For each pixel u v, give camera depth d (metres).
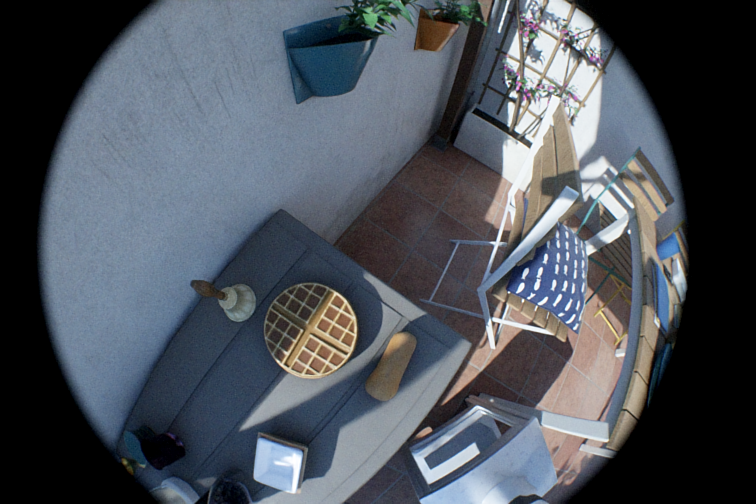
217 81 0.226
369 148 0.791
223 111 0.272
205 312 0.414
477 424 0.624
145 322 0.319
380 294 0.447
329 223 0.901
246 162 0.384
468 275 1.027
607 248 0.603
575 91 0.650
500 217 1.166
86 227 0.146
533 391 0.779
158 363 0.355
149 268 0.292
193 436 0.292
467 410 0.676
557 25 0.421
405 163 1.287
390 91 0.641
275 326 0.377
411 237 1.100
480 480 0.320
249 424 0.327
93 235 0.162
